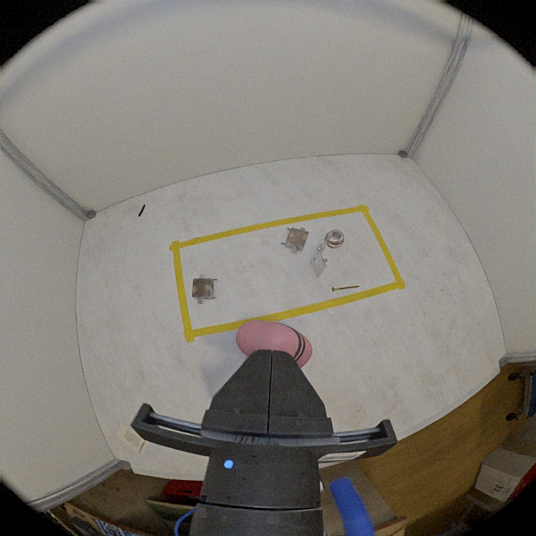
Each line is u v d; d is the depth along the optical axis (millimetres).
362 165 649
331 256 532
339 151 654
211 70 289
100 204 602
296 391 123
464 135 369
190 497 720
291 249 542
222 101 391
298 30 194
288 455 67
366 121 513
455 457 754
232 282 517
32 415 180
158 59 214
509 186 300
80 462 210
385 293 494
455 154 451
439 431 915
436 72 250
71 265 523
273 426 90
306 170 639
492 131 255
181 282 521
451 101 321
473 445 757
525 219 282
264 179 628
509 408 808
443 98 337
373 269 516
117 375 438
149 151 481
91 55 115
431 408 375
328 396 417
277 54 269
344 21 150
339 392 418
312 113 476
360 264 522
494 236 423
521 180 246
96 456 277
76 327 481
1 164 181
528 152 173
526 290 319
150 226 586
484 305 460
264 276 520
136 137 416
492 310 451
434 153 542
